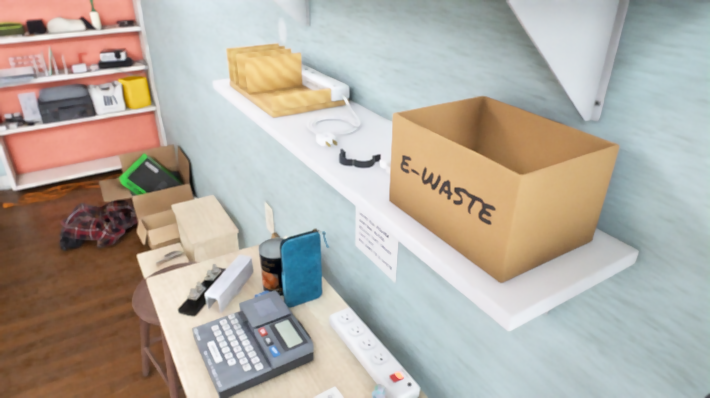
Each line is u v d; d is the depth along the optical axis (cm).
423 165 54.1
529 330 72.0
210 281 117.7
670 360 53.3
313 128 84.5
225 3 156.5
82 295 226.6
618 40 49.3
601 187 50.5
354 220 114.0
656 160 49.4
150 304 156.0
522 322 45.2
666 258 51.0
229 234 200.7
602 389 62.7
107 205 290.2
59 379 183.0
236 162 193.3
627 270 55.4
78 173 323.7
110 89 316.9
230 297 113.8
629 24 48.2
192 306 111.7
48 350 195.9
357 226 113.2
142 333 173.1
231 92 105.0
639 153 50.8
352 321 105.1
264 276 114.7
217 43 175.4
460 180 49.3
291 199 148.1
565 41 46.3
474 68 68.5
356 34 93.0
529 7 41.8
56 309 217.7
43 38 280.6
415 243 54.6
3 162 295.9
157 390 179.7
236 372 91.5
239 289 117.5
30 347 197.1
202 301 113.3
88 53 314.0
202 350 96.3
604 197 51.8
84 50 312.1
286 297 111.3
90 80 321.4
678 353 52.3
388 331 113.1
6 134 308.3
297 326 100.0
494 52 64.6
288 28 119.2
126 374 186.0
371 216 62.0
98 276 239.5
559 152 55.2
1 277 237.4
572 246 52.6
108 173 343.3
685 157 46.8
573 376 66.6
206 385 93.2
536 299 45.8
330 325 108.2
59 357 192.7
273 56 99.1
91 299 224.2
